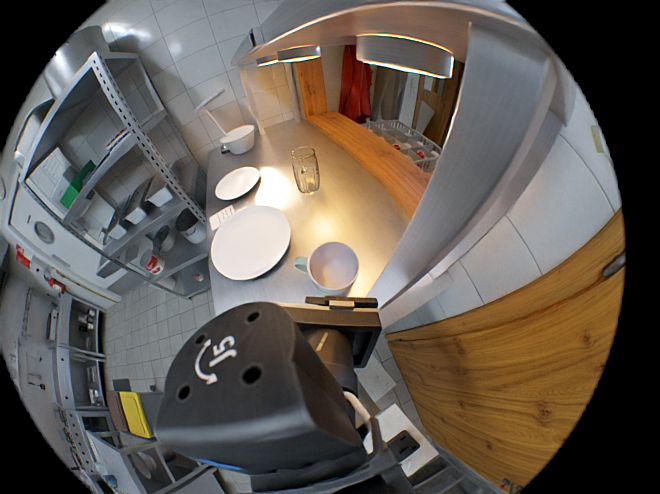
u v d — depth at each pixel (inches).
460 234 2.75
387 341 45.22
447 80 41.40
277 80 29.64
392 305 15.86
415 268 4.58
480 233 8.73
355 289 17.22
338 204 22.58
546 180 3.30
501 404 6.74
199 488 14.13
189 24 9.72
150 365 47.95
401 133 35.01
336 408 2.01
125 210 27.69
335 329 5.59
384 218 20.63
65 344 24.57
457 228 2.64
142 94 17.64
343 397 2.66
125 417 19.44
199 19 9.68
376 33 2.93
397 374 39.97
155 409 26.12
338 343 5.09
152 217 29.54
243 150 32.49
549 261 4.31
